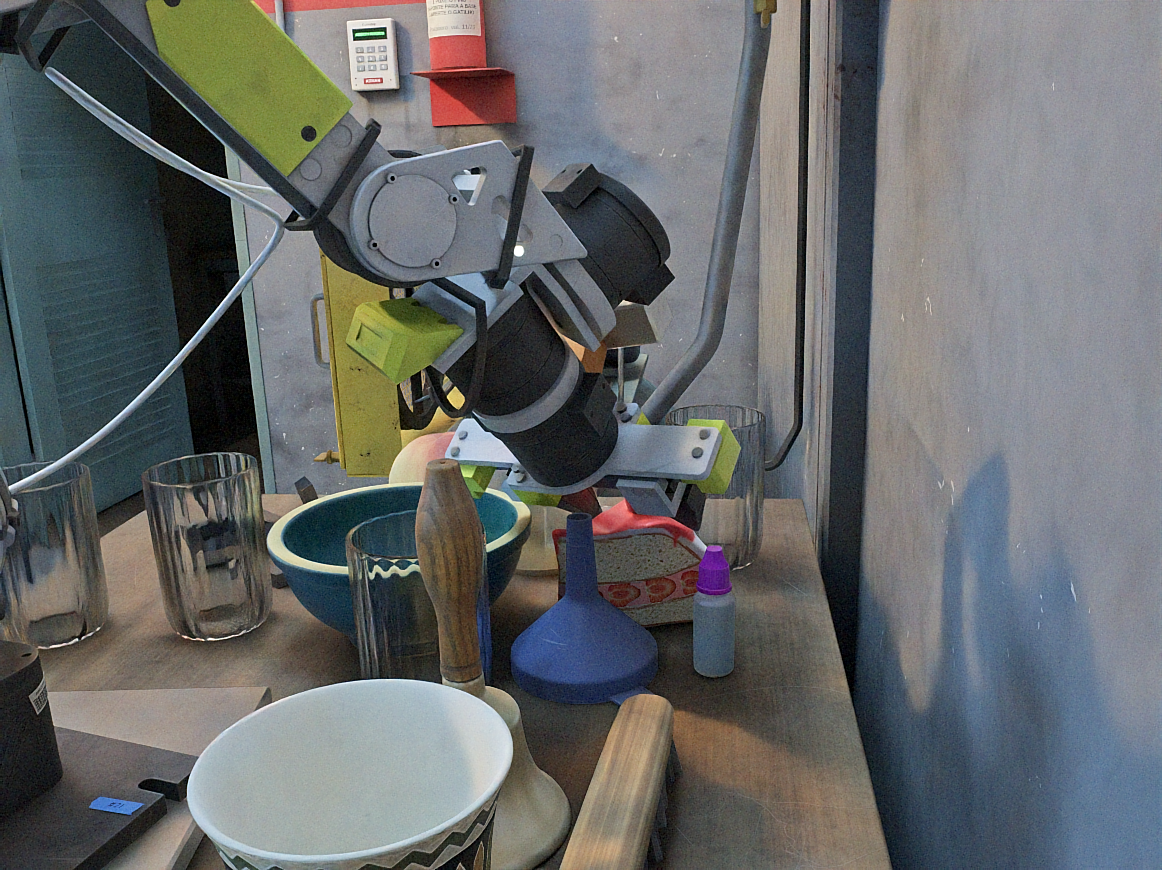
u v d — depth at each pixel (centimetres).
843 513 77.7
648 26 250.1
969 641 44.0
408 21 257.0
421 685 32.7
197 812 26.4
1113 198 27.9
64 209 325.6
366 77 259.2
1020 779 36.3
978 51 42.2
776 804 43.5
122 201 354.5
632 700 45.4
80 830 39.7
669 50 250.9
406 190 40.7
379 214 40.5
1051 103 33.0
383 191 40.3
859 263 72.6
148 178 368.8
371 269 42.0
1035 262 34.9
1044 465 34.0
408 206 40.9
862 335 73.9
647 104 255.0
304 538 61.6
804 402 127.4
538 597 65.2
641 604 59.7
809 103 119.3
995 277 40.0
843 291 73.2
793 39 143.0
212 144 462.1
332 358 144.1
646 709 44.6
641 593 59.5
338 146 40.4
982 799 41.5
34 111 310.8
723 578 53.0
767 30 80.5
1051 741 33.0
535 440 49.5
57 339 324.0
